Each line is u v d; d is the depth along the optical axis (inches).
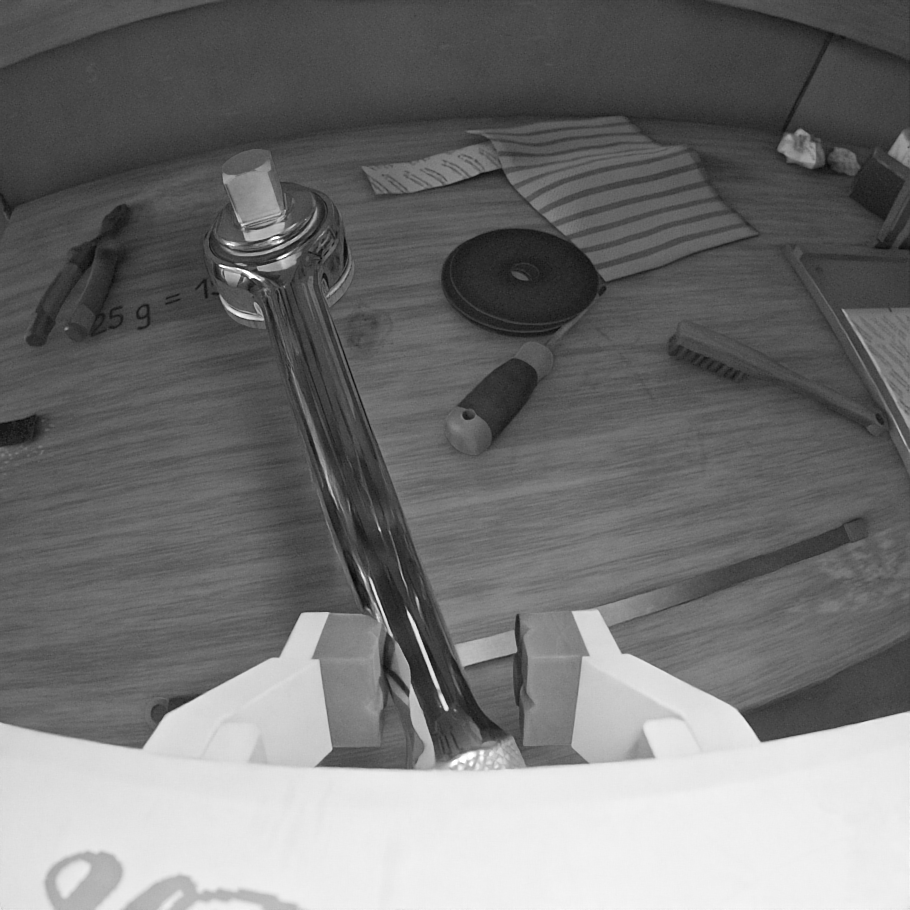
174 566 13.04
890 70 20.02
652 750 2.26
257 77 17.89
